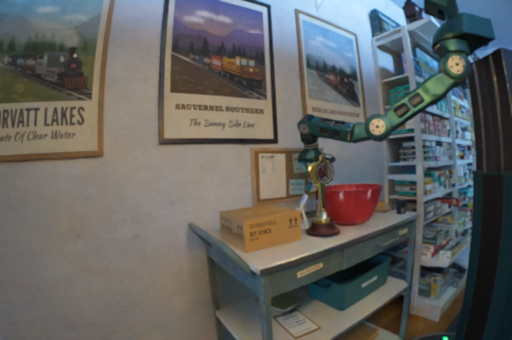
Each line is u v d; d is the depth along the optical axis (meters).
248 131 1.171
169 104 0.974
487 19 0.599
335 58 1.508
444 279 1.718
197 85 1.037
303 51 1.363
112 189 0.857
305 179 1.349
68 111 0.758
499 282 0.639
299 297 1.070
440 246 1.548
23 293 0.634
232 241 0.818
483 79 0.713
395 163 1.707
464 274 1.676
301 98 1.354
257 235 0.762
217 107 1.088
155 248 0.940
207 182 1.069
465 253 1.741
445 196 2.208
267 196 1.219
